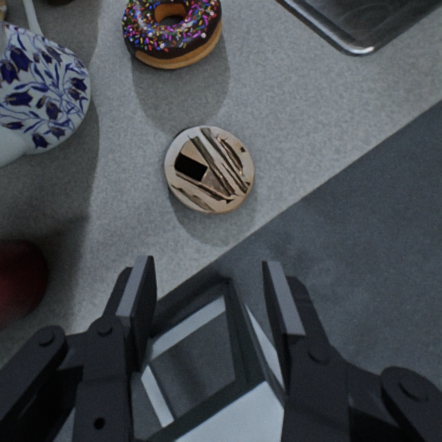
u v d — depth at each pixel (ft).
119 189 0.936
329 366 0.260
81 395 0.245
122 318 0.345
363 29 0.919
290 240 3.272
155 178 0.920
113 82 1.081
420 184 3.165
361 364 2.787
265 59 0.970
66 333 0.828
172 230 0.855
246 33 1.020
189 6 0.957
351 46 0.904
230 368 3.009
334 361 0.264
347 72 0.893
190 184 0.837
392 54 0.879
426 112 3.389
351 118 0.845
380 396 0.248
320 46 0.941
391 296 2.905
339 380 0.248
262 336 2.684
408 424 0.218
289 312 0.322
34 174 1.027
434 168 3.185
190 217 0.856
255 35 1.010
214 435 1.123
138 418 3.046
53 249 0.919
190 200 0.820
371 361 2.778
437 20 0.883
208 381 3.015
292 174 0.831
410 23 0.888
